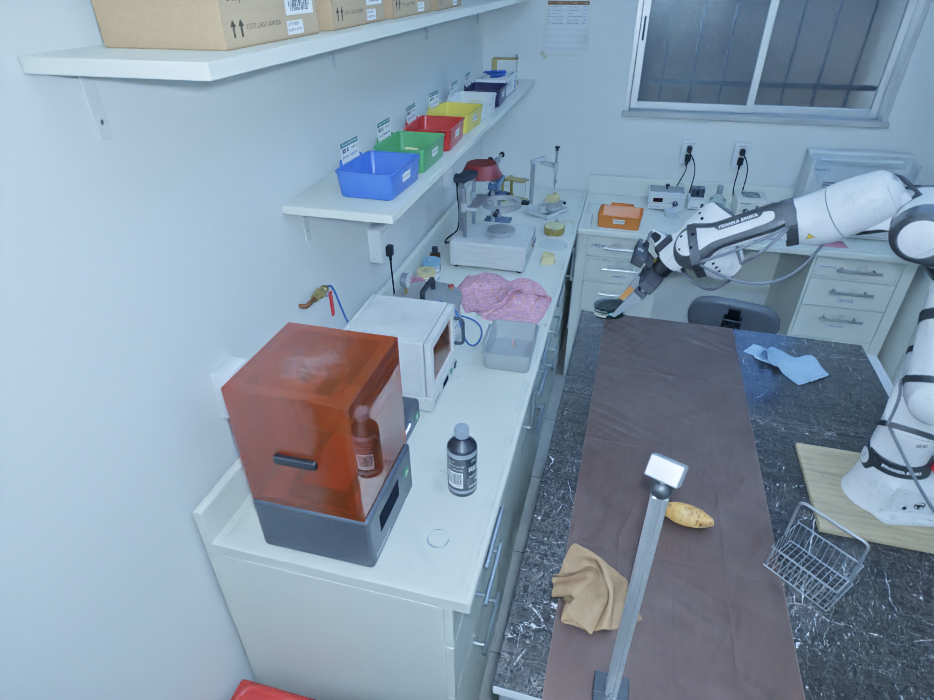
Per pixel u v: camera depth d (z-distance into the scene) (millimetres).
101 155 855
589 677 1032
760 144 2769
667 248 1436
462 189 2160
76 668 939
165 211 991
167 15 745
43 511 842
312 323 1549
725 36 2627
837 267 2467
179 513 1132
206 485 1203
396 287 2032
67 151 802
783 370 1803
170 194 997
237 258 1200
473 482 1276
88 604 945
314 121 1420
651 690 1012
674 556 1243
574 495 1390
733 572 1210
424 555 1163
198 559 1210
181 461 1117
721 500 1374
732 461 1482
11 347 763
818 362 1806
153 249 977
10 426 776
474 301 2036
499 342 1822
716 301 2263
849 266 2453
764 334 1997
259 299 1296
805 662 1053
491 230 2272
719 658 1059
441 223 2454
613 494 1391
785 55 2628
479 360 1744
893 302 2485
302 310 1488
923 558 1237
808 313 2603
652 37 2700
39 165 766
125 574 1016
